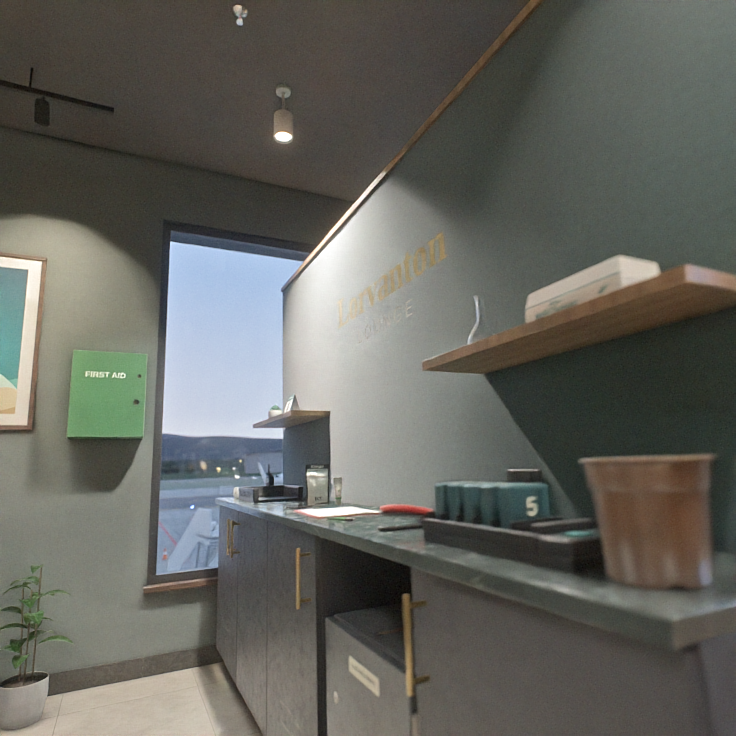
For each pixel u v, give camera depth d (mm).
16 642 2214
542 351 1141
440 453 1585
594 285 899
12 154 2830
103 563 2670
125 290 2962
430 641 918
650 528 622
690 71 923
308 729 1449
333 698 1325
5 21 2183
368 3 2156
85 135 2936
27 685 2215
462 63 2499
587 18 1145
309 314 2812
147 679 2626
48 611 2531
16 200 2797
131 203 3066
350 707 1229
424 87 2650
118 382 2722
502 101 1400
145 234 3069
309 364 2768
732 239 844
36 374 2677
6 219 2760
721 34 877
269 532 1928
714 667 518
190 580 2846
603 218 1078
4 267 2706
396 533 1187
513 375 1304
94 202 2974
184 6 2141
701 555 616
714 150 877
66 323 2796
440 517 1028
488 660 774
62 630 2542
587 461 686
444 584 888
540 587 658
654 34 992
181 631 2772
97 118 2799
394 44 2372
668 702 522
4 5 2109
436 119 1704
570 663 636
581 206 1133
